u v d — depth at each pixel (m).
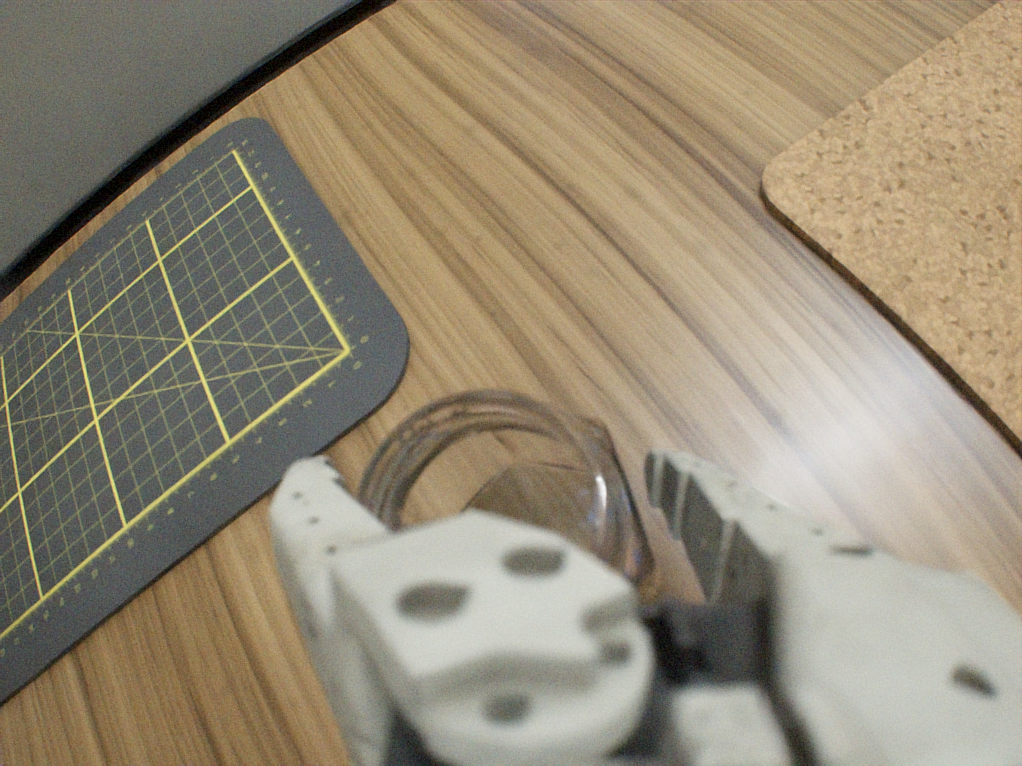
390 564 0.054
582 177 0.207
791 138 0.194
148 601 0.185
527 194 0.210
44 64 0.262
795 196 0.181
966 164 0.171
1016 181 0.165
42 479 0.214
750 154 0.196
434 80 0.245
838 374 0.162
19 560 0.202
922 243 0.165
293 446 0.190
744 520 0.090
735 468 0.159
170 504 0.193
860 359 0.162
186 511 0.191
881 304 0.164
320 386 0.196
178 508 0.192
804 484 0.154
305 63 0.275
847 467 0.152
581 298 0.189
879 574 0.051
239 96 0.346
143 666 0.176
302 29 0.334
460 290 0.201
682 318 0.179
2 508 0.214
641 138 0.208
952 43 0.191
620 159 0.207
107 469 0.206
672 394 0.171
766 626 0.054
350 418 0.189
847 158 0.182
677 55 0.220
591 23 0.238
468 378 0.188
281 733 0.159
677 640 0.050
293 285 0.216
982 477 0.142
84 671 0.181
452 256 0.207
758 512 0.093
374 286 0.206
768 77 0.207
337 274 0.212
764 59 0.211
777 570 0.056
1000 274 0.156
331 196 0.232
